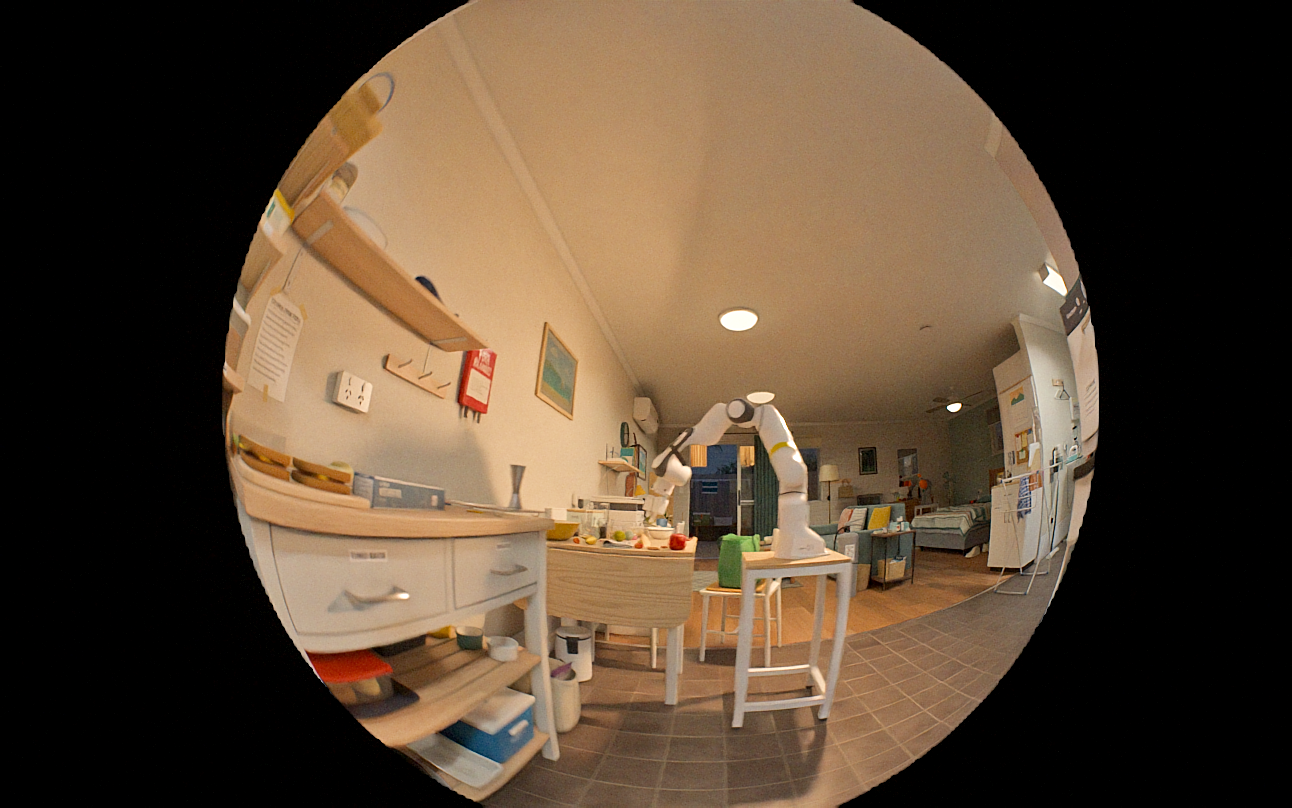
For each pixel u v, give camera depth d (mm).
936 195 1324
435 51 555
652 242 2081
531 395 1808
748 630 1085
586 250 2150
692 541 1810
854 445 6265
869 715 814
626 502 2462
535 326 1842
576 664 1406
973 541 3057
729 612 2740
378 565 357
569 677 1102
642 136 1328
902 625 1718
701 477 9794
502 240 1438
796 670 1269
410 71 511
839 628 1017
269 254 221
